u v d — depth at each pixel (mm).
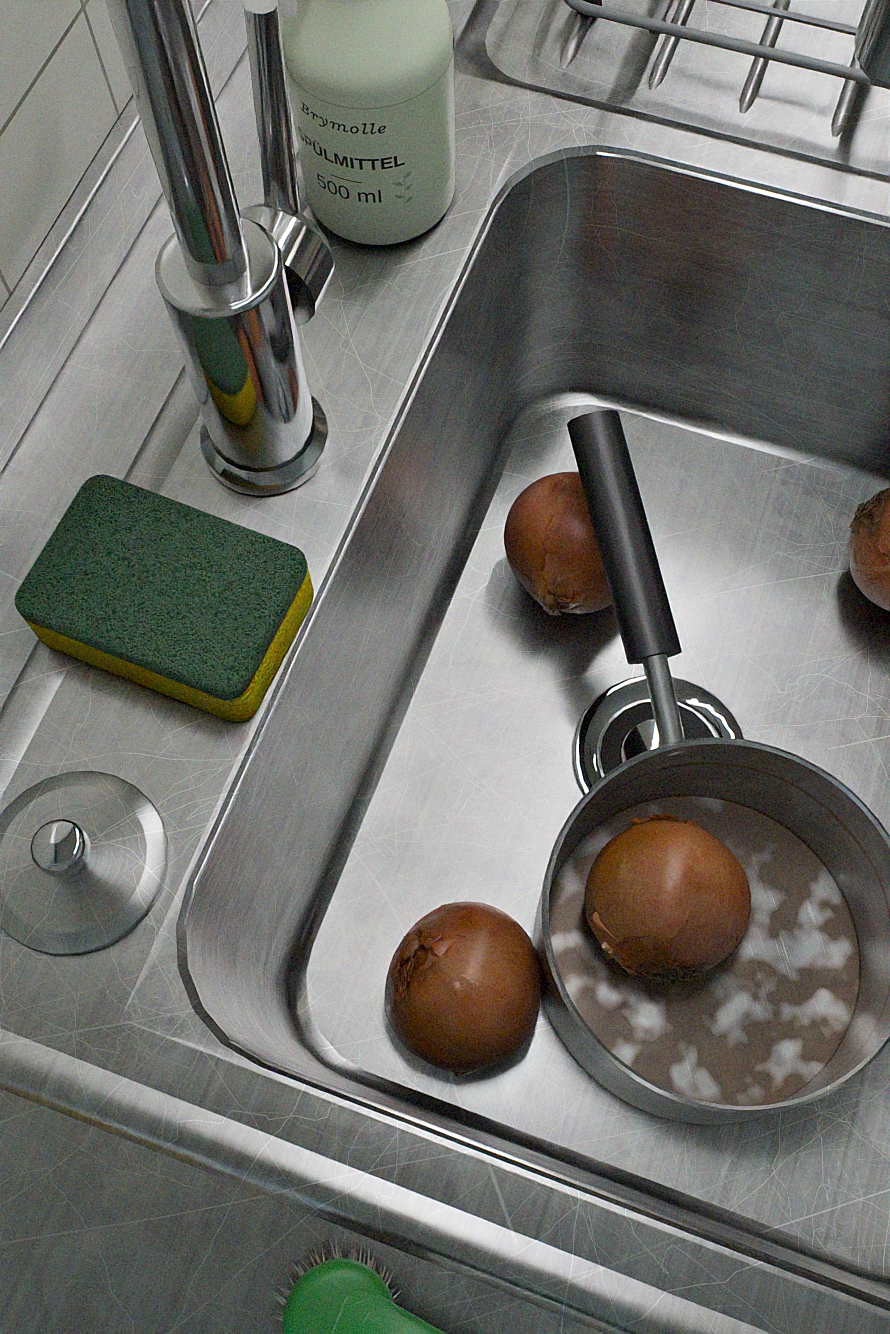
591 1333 404
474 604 692
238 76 616
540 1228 414
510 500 717
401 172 529
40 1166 426
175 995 445
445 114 522
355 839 642
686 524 709
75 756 479
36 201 507
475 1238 412
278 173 449
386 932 624
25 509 524
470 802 649
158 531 479
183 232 405
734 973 609
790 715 664
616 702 667
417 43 485
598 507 594
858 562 653
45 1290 411
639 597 581
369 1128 427
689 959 558
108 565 474
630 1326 401
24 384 526
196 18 569
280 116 430
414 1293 409
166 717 485
